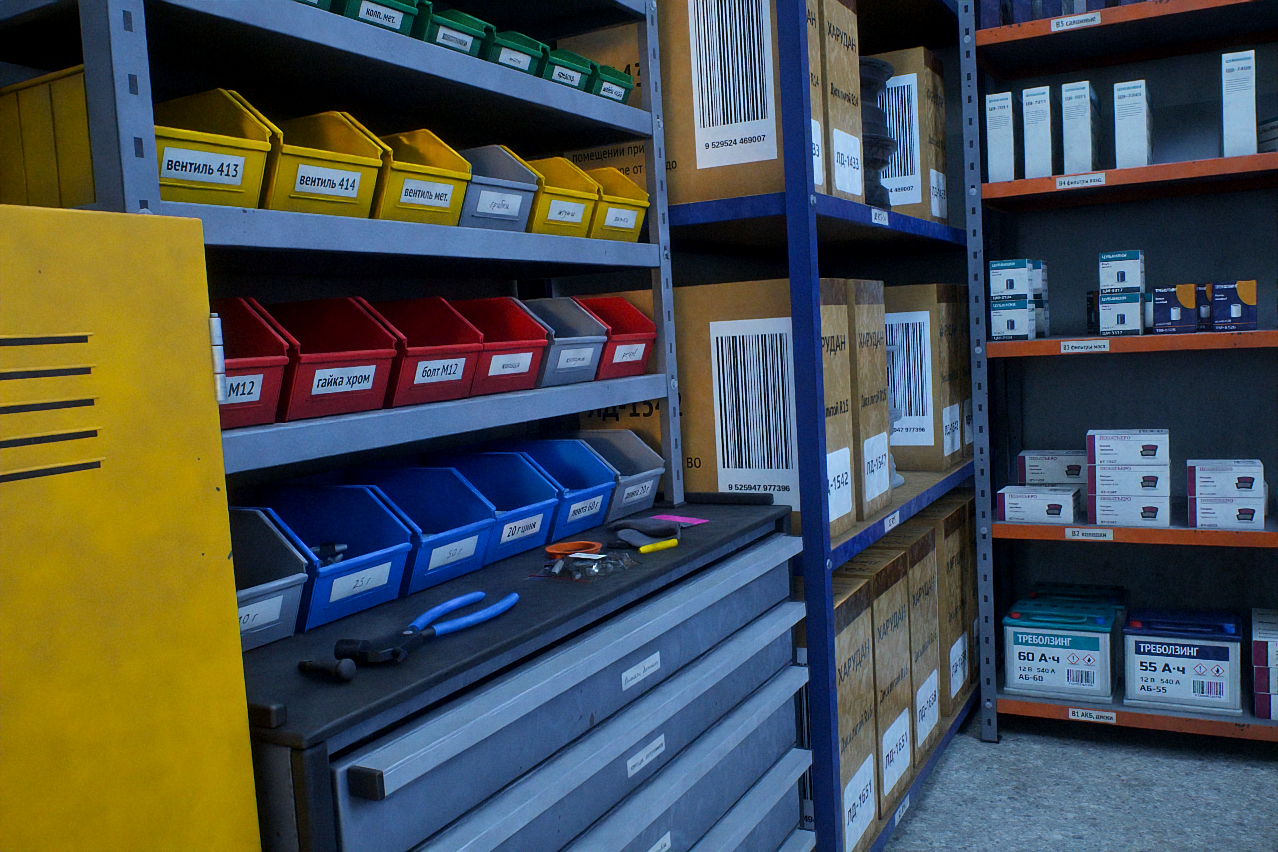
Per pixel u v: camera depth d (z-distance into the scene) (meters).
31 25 1.013
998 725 2.668
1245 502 2.271
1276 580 2.647
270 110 1.320
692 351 1.791
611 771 1.173
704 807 1.378
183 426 0.744
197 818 0.750
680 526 1.475
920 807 2.248
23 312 0.645
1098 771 2.366
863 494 1.933
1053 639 2.511
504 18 1.699
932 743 2.329
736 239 2.411
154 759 0.721
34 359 0.650
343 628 1.083
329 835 0.809
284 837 0.813
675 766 1.290
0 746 0.629
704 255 2.501
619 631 1.161
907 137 2.468
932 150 2.492
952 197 2.923
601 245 1.513
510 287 1.826
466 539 1.267
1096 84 2.724
